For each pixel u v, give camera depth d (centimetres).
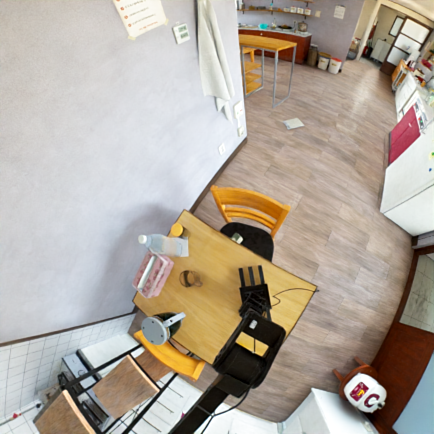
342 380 86.5
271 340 23.8
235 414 84.9
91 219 59.2
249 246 110.5
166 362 53.2
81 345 58.0
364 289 137.5
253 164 185.7
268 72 269.4
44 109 19.9
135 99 53.3
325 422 54.1
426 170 92.6
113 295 90.3
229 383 16.4
